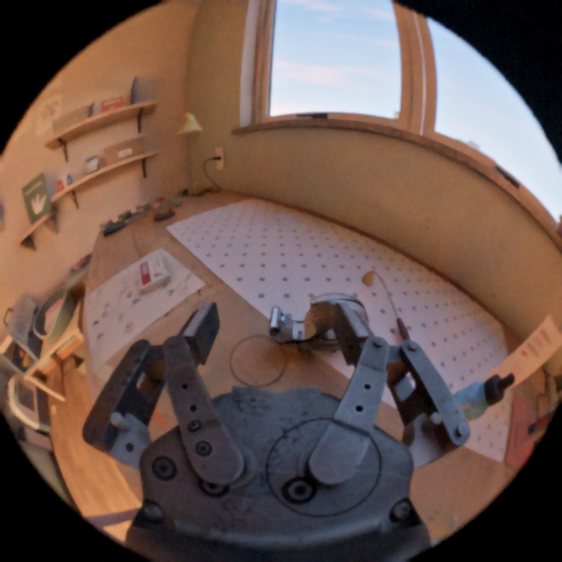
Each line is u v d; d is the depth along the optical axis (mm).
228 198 644
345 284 272
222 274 279
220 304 233
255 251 334
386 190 352
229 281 267
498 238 168
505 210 125
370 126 259
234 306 232
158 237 391
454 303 242
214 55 291
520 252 117
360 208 431
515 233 118
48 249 381
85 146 321
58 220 391
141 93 359
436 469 54
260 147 534
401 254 369
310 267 302
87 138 299
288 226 429
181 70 392
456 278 303
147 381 64
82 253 623
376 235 437
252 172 631
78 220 520
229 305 233
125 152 485
